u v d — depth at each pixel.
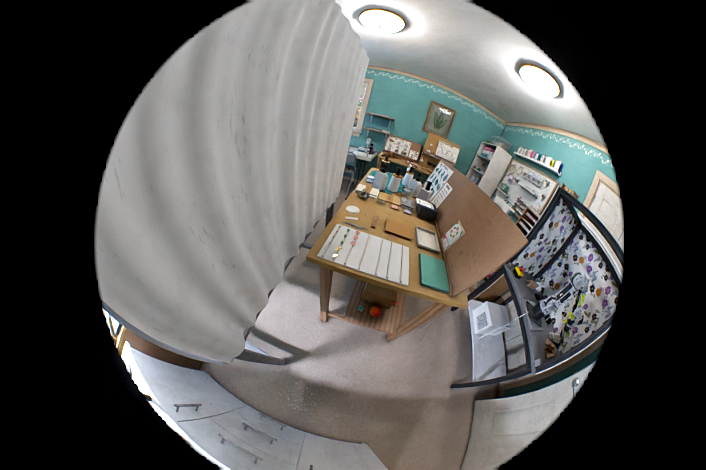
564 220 0.424
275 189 0.317
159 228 0.075
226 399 0.320
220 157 0.136
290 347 0.851
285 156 0.297
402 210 0.882
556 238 0.527
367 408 0.627
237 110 0.121
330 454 0.224
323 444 0.306
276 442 0.196
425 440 0.394
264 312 0.976
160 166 0.051
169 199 0.078
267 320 0.940
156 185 0.055
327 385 0.716
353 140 2.503
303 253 1.489
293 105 0.224
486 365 0.697
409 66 1.176
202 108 0.065
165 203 0.074
